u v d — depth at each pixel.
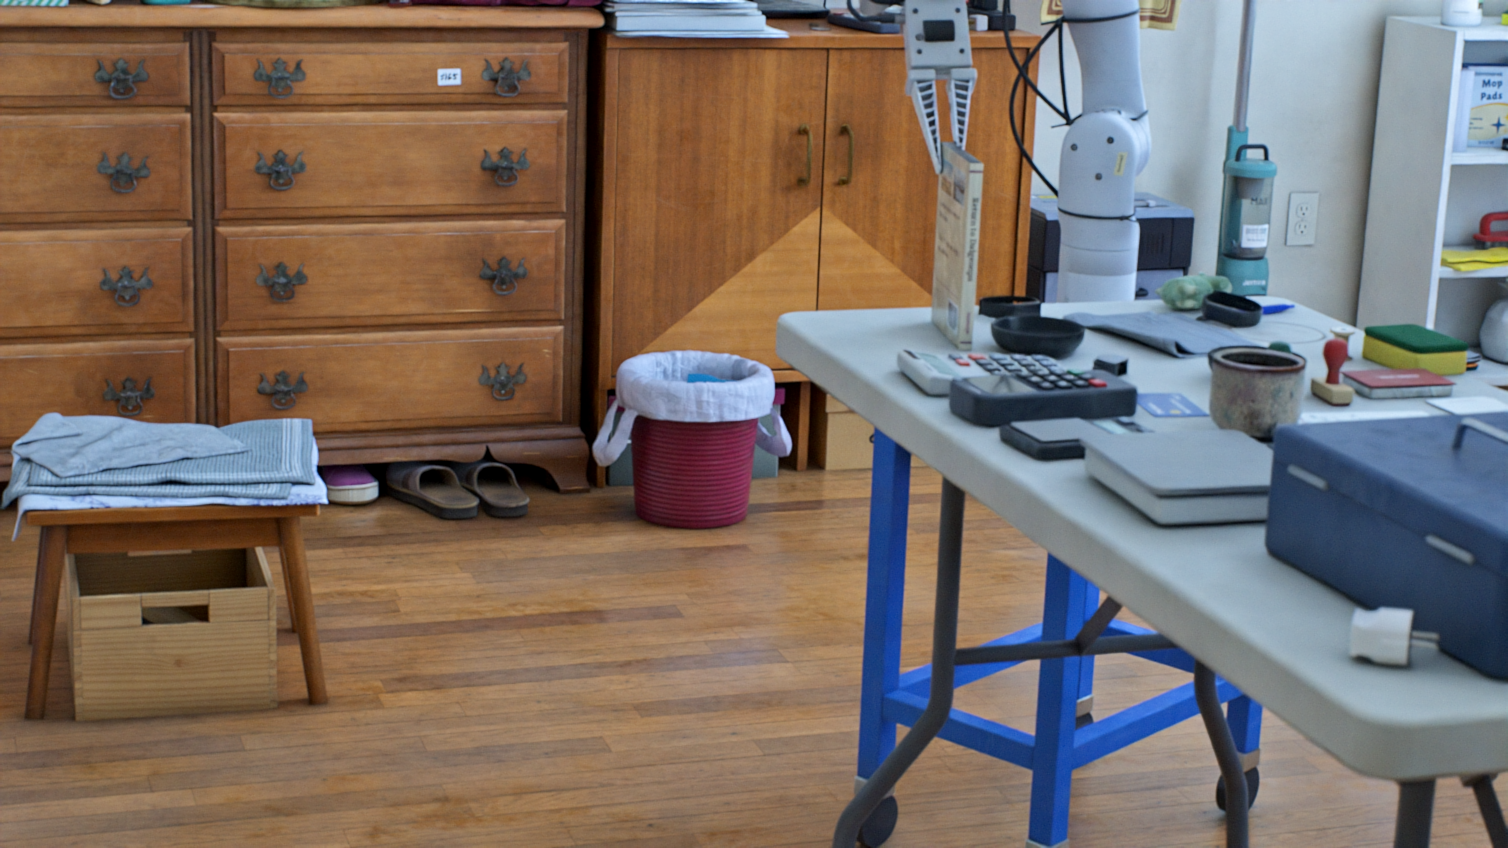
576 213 4.615
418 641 3.925
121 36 4.296
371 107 4.454
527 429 4.684
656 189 4.641
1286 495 1.969
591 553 4.375
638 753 3.528
